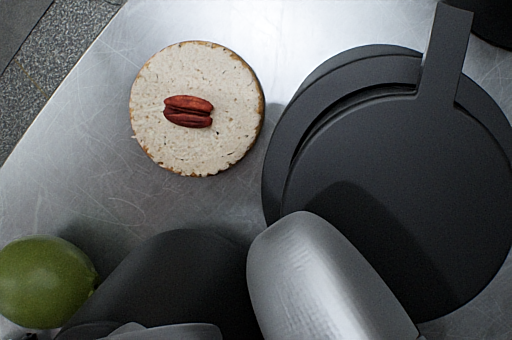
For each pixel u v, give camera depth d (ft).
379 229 0.411
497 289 0.847
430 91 0.378
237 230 0.927
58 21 3.883
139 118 0.878
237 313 0.740
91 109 0.937
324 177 0.411
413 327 0.273
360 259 0.282
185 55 0.835
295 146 0.496
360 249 0.418
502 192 0.382
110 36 0.898
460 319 0.874
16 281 0.830
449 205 0.394
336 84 0.474
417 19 0.781
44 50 3.965
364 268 0.278
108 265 1.005
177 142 0.868
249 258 0.299
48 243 0.893
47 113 0.960
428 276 0.410
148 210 0.957
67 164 0.974
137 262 0.781
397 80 0.461
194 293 0.707
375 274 0.282
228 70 0.826
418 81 0.389
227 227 0.930
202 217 0.936
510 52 0.757
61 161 0.976
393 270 0.416
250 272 0.294
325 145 0.405
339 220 0.416
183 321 0.643
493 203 0.385
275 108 0.864
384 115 0.390
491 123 0.450
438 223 0.399
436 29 0.367
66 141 0.964
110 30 0.895
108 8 3.770
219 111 0.842
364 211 0.410
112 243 0.991
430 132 0.385
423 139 0.387
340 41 0.816
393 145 0.394
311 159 0.410
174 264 0.763
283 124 0.493
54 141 0.970
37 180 0.999
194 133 0.859
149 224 0.963
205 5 0.850
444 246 0.402
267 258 0.284
